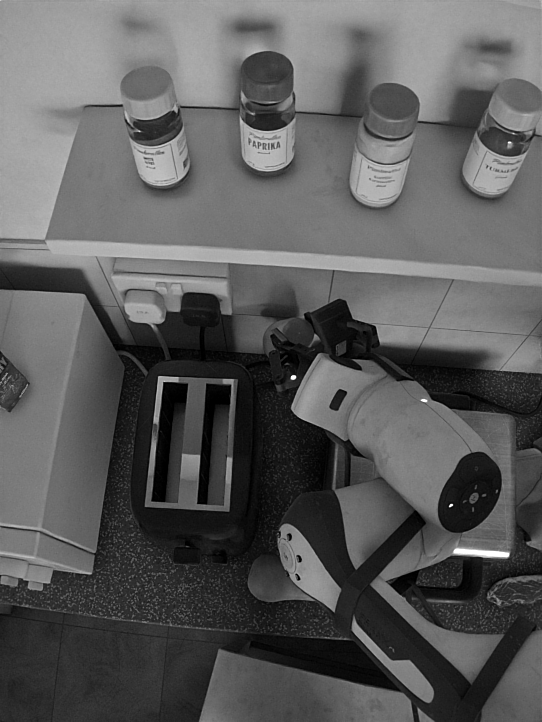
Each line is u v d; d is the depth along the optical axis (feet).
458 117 1.788
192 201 1.697
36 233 2.532
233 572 3.017
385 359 2.071
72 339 2.549
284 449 3.253
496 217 1.684
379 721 3.003
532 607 2.941
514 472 2.865
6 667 5.467
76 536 2.685
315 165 1.745
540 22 1.440
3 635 5.582
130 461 3.224
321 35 1.562
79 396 2.644
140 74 1.439
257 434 2.754
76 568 2.710
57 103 1.841
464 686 1.393
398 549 1.749
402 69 1.643
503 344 3.112
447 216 1.683
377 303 2.830
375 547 1.805
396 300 2.791
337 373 1.947
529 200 1.709
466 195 1.711
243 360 3.439
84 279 2.817
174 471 2.809
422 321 2.956
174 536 2.521
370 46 1.581
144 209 1.687
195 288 2.594
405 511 1.875
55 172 2.158
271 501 3.151
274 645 5.598
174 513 2.510
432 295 2.724
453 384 3.390
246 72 1.438
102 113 1.825
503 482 2.839
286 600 2.967
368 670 5.118
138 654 5.552
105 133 1.793
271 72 1.439
